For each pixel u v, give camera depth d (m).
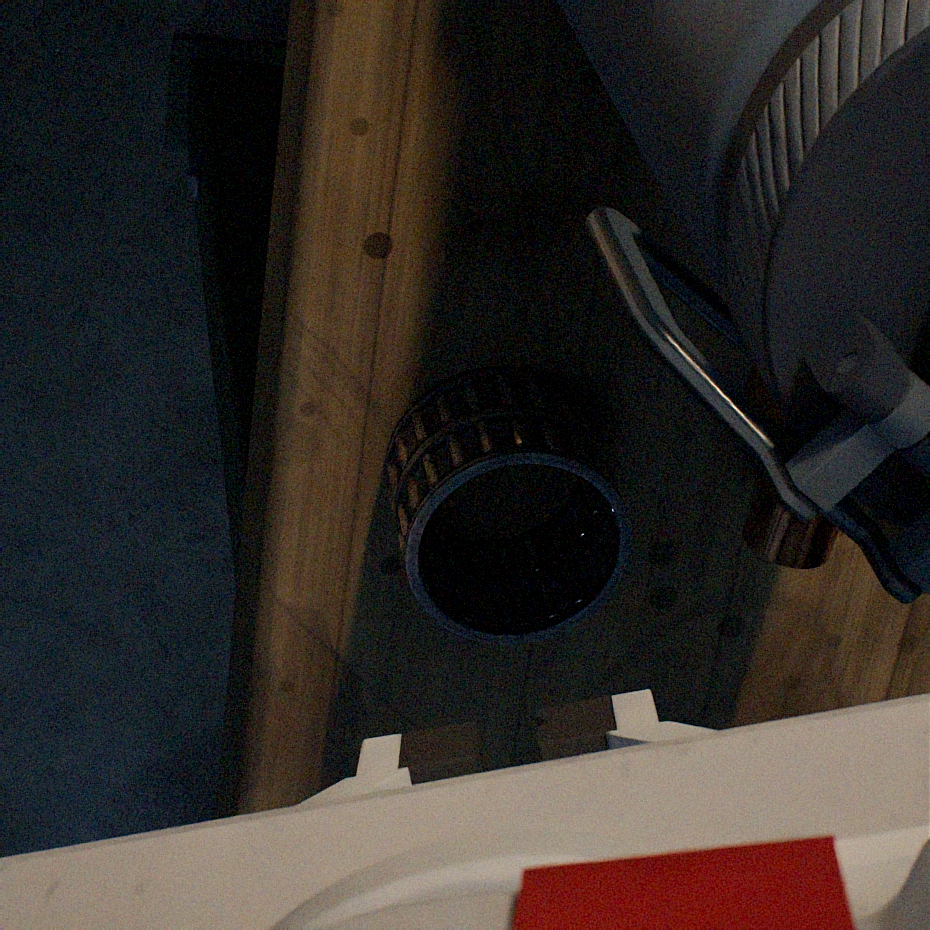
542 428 0.427
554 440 0.422
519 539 0.465
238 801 0.495
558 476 0.461
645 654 0.488
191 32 1.353
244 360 1.020
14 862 0.228
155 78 1.364
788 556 0.439
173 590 1.556
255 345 1.034
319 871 0.210
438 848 0.172
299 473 0.451
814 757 0.214
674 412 0.457
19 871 0.225
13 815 1.635
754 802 0.206
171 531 1.531
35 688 1.580
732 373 0.455
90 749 1.615
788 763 0.214
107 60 1.354
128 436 1.488
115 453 1.493
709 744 0.223
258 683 0.477
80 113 1.368
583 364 0.448
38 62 1.348
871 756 0.212
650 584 0.479
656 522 0.471
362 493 0.456
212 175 1.201
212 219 1.153
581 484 0.460
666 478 0.465
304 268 0.429
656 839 0.202
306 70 0.412
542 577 0.451
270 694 0.478
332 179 0.420
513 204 0.428
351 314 0.435
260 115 1.287
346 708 0.483
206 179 1.200
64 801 1.635
